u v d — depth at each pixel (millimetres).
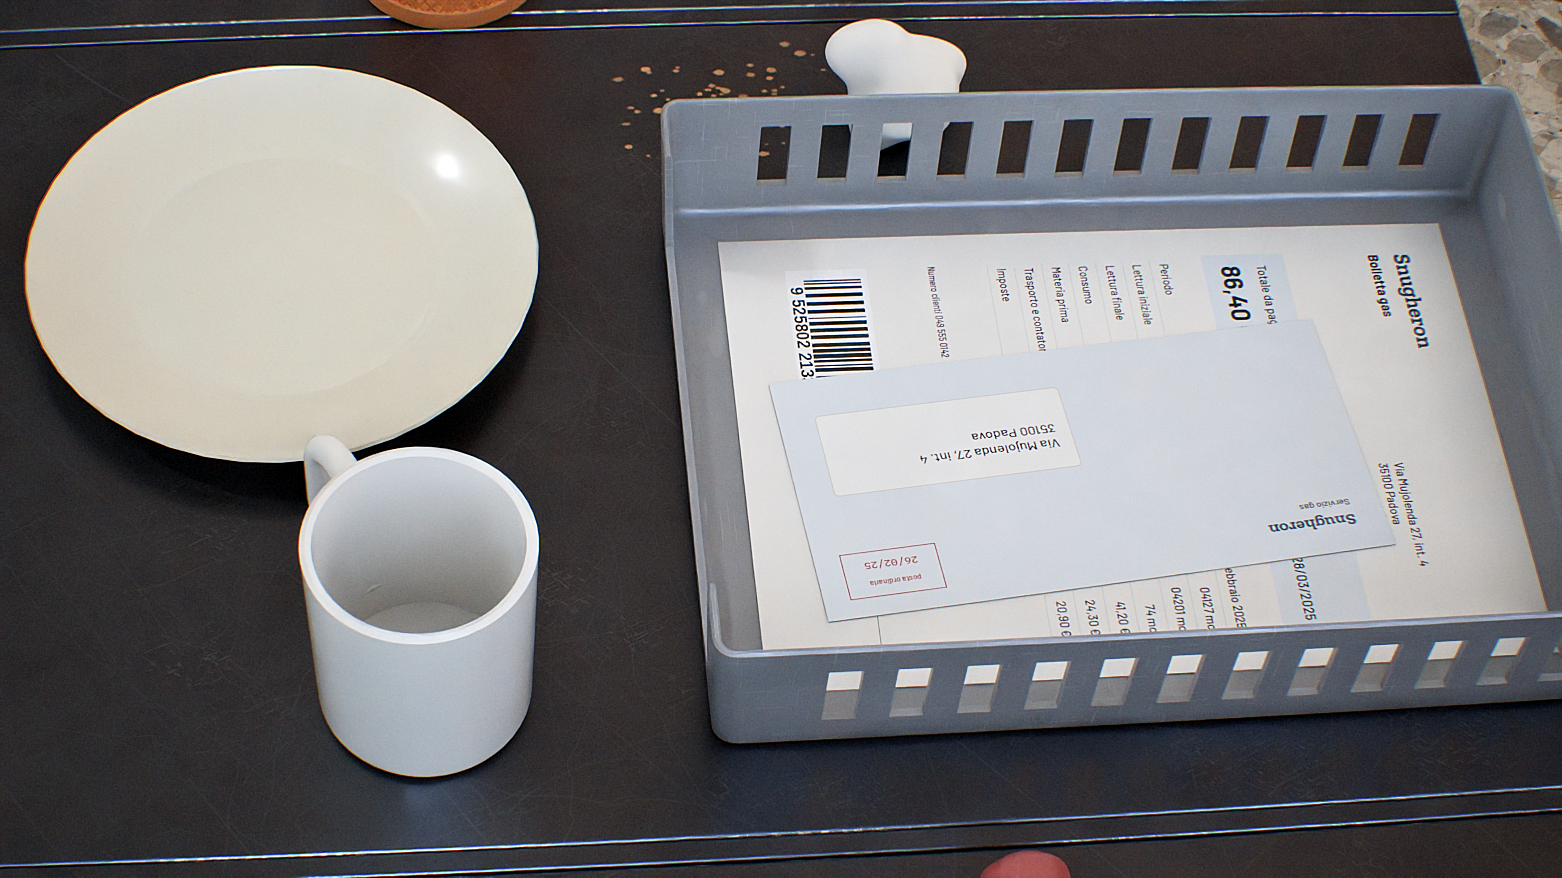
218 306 1211
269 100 1267
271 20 1314
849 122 1228
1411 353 1239
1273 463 1201
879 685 1088
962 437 1199
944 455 1193
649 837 1092
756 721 1101
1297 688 1125
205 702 1113
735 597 1150
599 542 1165
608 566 1159
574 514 1172
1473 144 1271
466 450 1186
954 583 1158
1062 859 1097
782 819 1100
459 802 1096
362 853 1082
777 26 1329
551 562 1159
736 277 1239
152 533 1154
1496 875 1103
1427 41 1351
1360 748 1132
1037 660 1083
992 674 1136
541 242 1250
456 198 1246
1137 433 1205
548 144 1281
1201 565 1170
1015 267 1252
